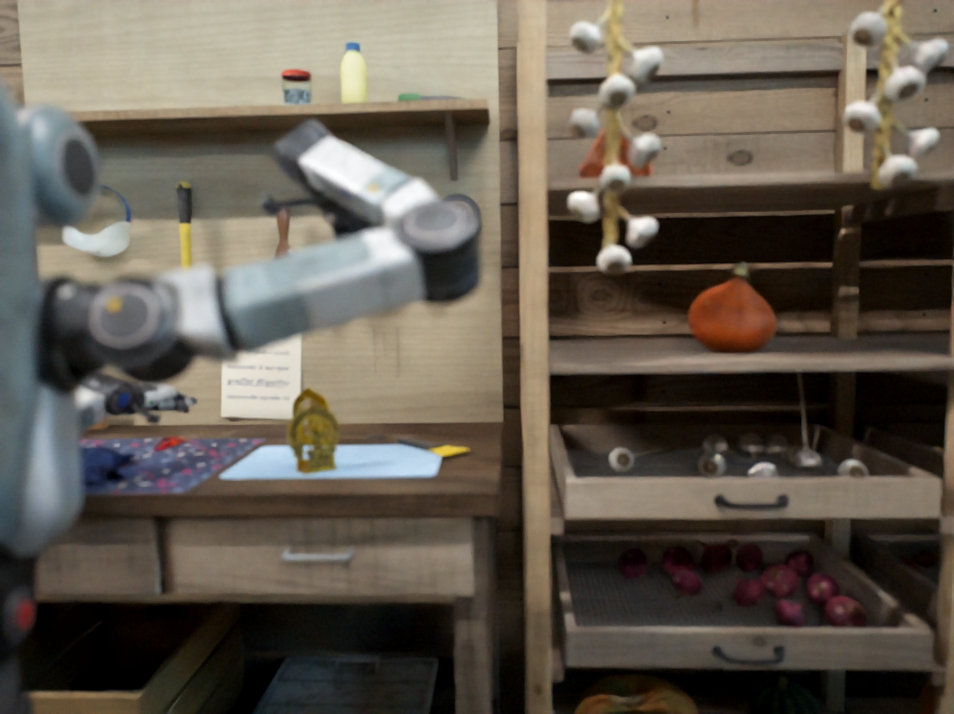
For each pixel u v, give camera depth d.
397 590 1.238
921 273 1.748
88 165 0.822
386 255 0.810
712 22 1.713
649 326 1.792
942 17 1.687
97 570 1.260
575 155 1.757
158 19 1.742
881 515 1.273
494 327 1.778
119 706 1.331
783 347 1.518
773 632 1.304
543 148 1.237
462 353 1.789
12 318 0.709
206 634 1.630
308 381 1.814
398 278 0.822
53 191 0.774
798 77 1.714
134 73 1.757
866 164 1.727
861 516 1.275
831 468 1.711
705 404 1.804
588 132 1.171
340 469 1.353
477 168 1.741
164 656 1.835
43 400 0.759
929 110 1.708
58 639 1.657
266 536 1.239
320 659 1.875
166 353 0.765
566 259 1.785
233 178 1.772
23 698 0.822
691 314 1.441
